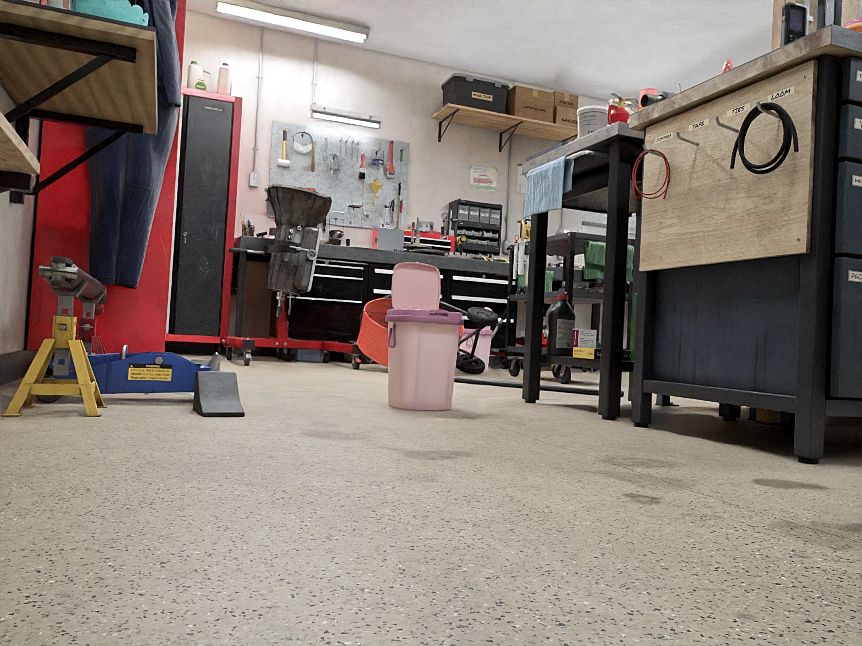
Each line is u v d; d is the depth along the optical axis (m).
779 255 1.507
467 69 6.425
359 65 6.071
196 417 1.645
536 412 2.199
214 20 5.619
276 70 5.801
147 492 0.890
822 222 1.442
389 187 6.145
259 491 0.926
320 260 5.090
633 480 1.145
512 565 0.674
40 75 1.853
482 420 1.896
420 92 6.284
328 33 5.622
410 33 5.732
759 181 1.569
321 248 5.052
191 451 1.196
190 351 5.525
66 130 2.532
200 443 1.282
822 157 1.443
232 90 5.666
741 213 1.612
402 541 0.733
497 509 0.896
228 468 1.067
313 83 5.895
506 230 6.582
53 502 0.819
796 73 1.494
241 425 1.549
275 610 0.536
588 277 3.840
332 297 5.125
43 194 2.503
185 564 0.629
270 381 2.927
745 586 0.651
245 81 5.706
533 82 6.658
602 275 3.878
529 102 6.233
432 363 2.079
